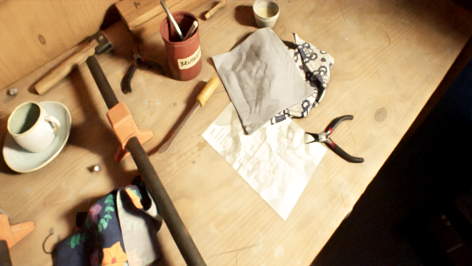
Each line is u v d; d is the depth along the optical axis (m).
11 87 0.628
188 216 0.481
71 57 0.642
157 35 0.720
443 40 0.726
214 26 0.739
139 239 0.436
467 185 0.863
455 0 0.840
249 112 0.585
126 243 0.424
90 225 0.438
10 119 0.495
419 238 1.134
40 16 0.612
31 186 0.504
